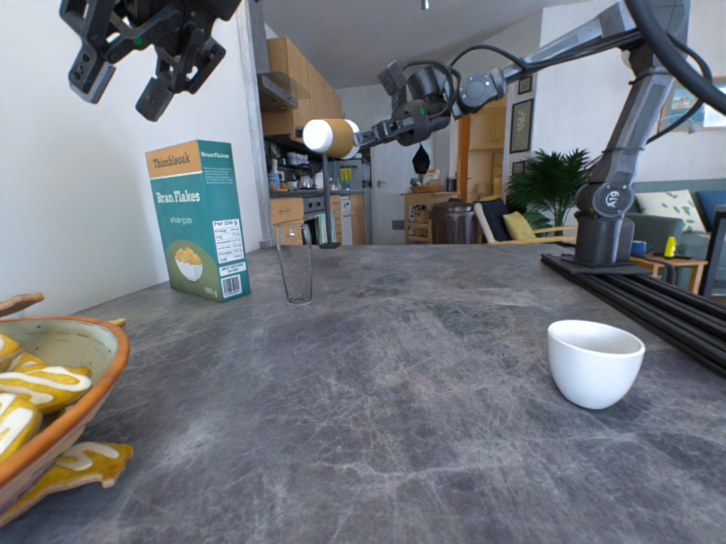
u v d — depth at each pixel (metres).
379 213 4.919
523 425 0.236
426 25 2.927
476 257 0.810
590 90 2.798
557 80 2.827
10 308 0.277
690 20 2.557
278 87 2.195
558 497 0.181
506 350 0.345
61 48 0.501
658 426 0.230
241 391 0.292
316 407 0.266
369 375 0.309
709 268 1.984
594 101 2.812
